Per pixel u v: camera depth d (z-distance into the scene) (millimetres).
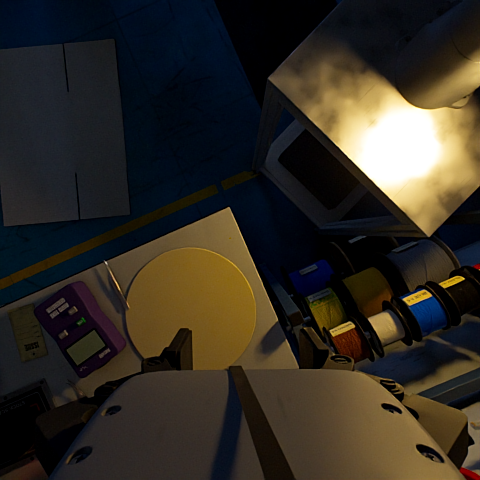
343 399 92
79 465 68
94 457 70
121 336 642
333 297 912
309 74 625
